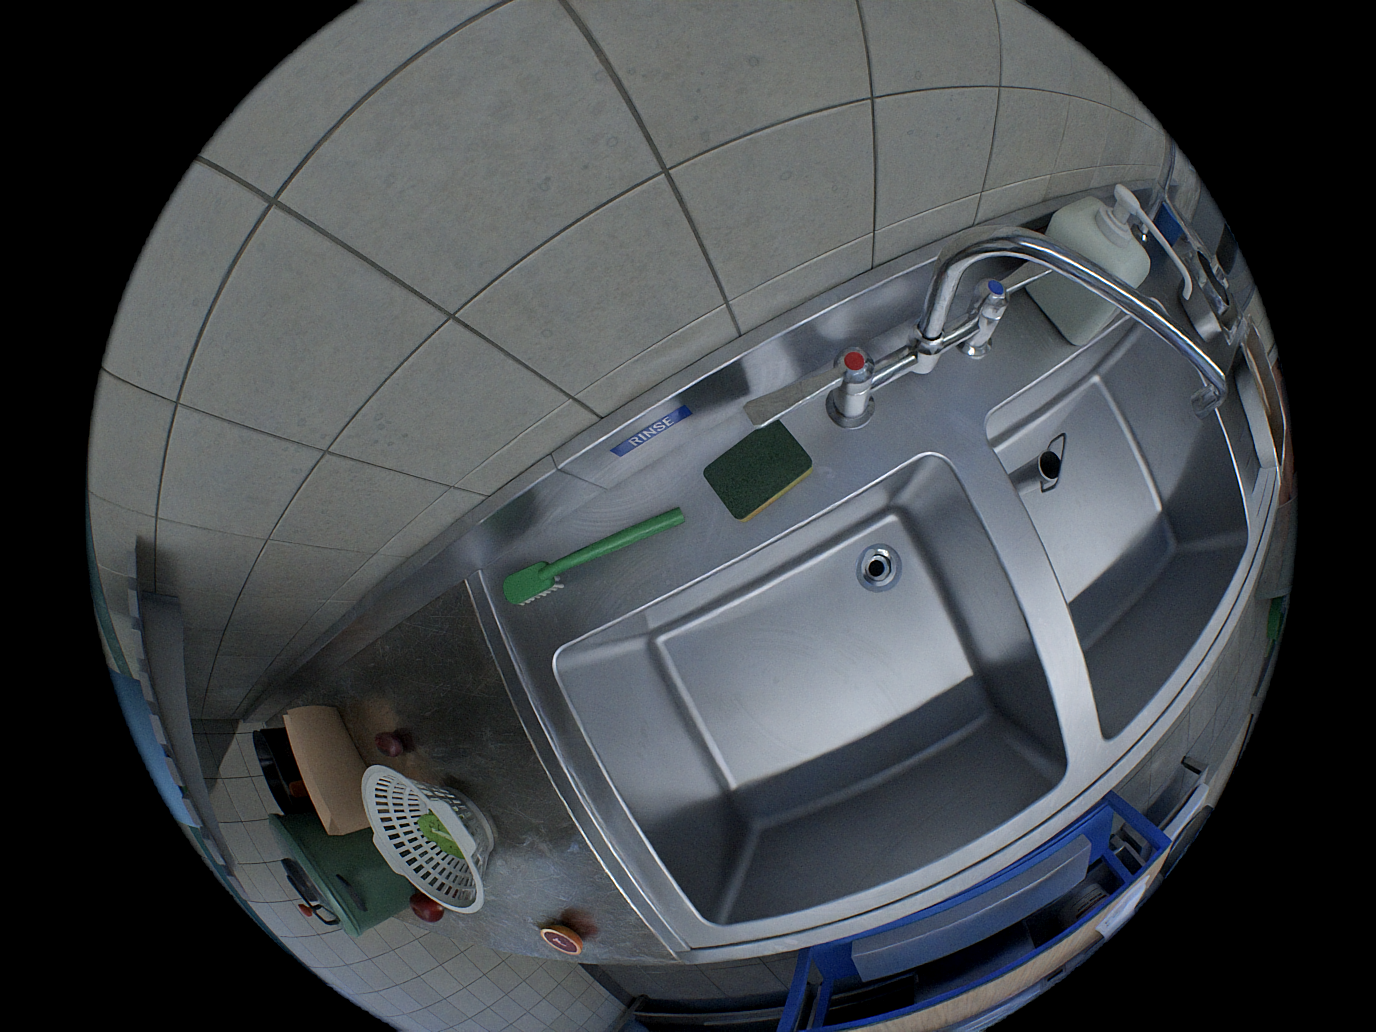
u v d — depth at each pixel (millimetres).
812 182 243
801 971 740
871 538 711
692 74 141
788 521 461
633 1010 951
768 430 448
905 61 139
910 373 445
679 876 437
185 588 221
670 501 500
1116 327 361
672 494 501
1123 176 242
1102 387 594
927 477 495
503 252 206
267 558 300
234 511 222
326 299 159
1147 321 160
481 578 551
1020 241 190
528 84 117
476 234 185
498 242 198
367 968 334
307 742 491
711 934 391
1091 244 247
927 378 438
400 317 204
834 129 199
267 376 166
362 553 407
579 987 997
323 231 125
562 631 514
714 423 493
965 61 128
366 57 51
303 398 201
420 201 147
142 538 127
